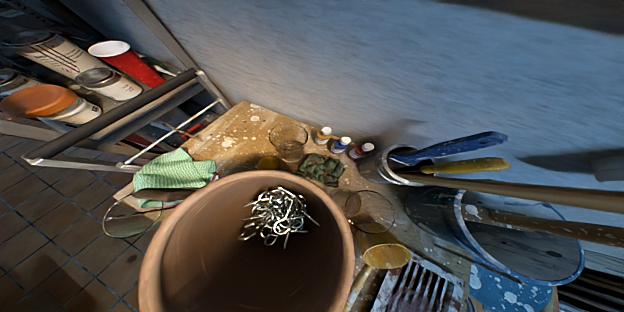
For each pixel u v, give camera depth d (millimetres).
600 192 64
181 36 308
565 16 97
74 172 1068
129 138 727
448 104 188
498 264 168
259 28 207
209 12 220
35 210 941
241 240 199
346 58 191
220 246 182
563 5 94
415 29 135
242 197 238
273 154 357
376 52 169
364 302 234
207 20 236
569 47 107
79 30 514
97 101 346
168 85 297
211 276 144
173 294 112
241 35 234
